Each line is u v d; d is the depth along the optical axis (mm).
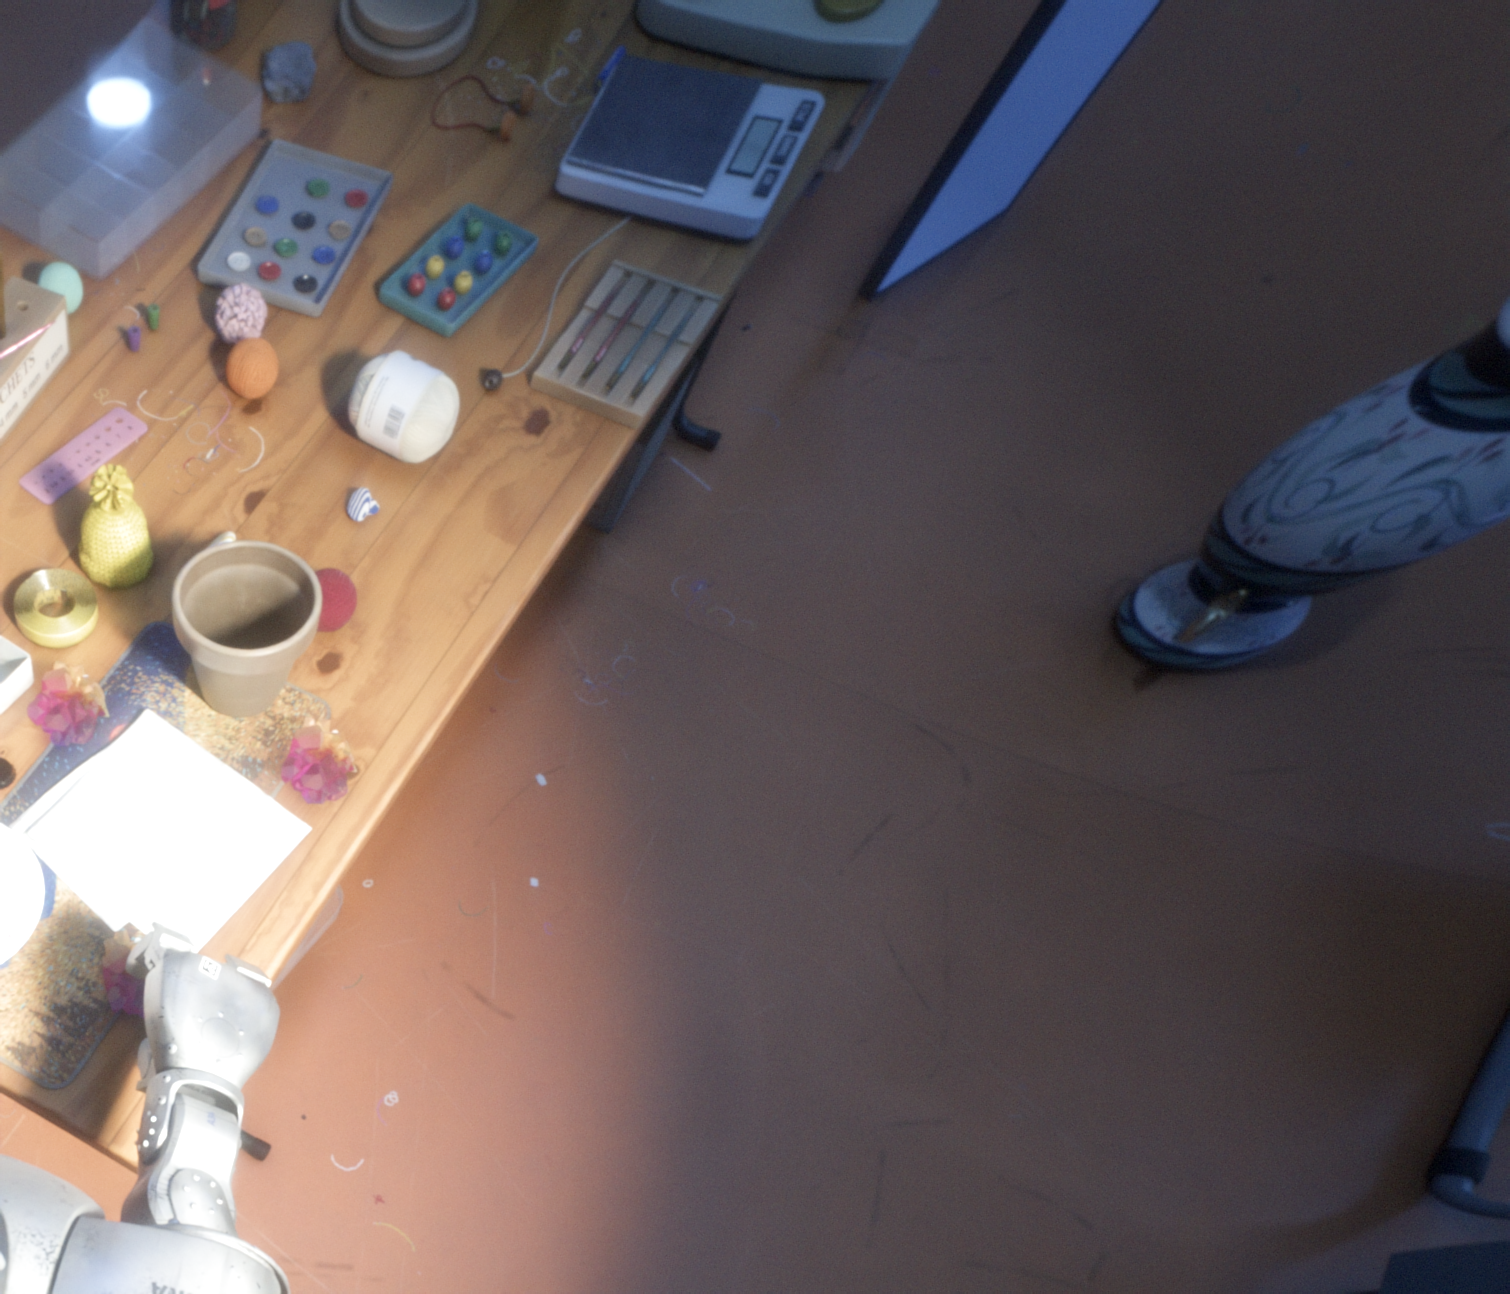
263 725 975
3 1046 858
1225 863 1821
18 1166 465
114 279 1190
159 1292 426
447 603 1029
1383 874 1809
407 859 1823
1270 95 2395
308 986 1735
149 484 1082
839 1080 1681
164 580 1038
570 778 1884
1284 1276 1581
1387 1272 1500
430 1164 1626
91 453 1093
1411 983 1742
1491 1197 1627
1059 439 2156
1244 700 1934
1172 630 1926
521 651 1985
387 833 1842
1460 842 1826
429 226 1221
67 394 1127
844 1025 1715
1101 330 2243
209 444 1103
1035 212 2356
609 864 1821
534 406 1123
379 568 1045
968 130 2118
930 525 2092
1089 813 1858
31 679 984
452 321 1164
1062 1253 1586
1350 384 2156
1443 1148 1637
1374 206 2284
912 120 2462
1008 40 2509
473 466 1093
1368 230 2268
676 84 1238
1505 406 1675
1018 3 2537
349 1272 1565
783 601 2029
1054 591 2029
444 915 1784
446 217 1226
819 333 2275
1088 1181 1626
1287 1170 1636
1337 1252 1595
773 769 1892
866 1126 1654
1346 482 1734
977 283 2304
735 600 2030
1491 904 1787
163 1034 715
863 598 2030
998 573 2047
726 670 1970
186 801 940
